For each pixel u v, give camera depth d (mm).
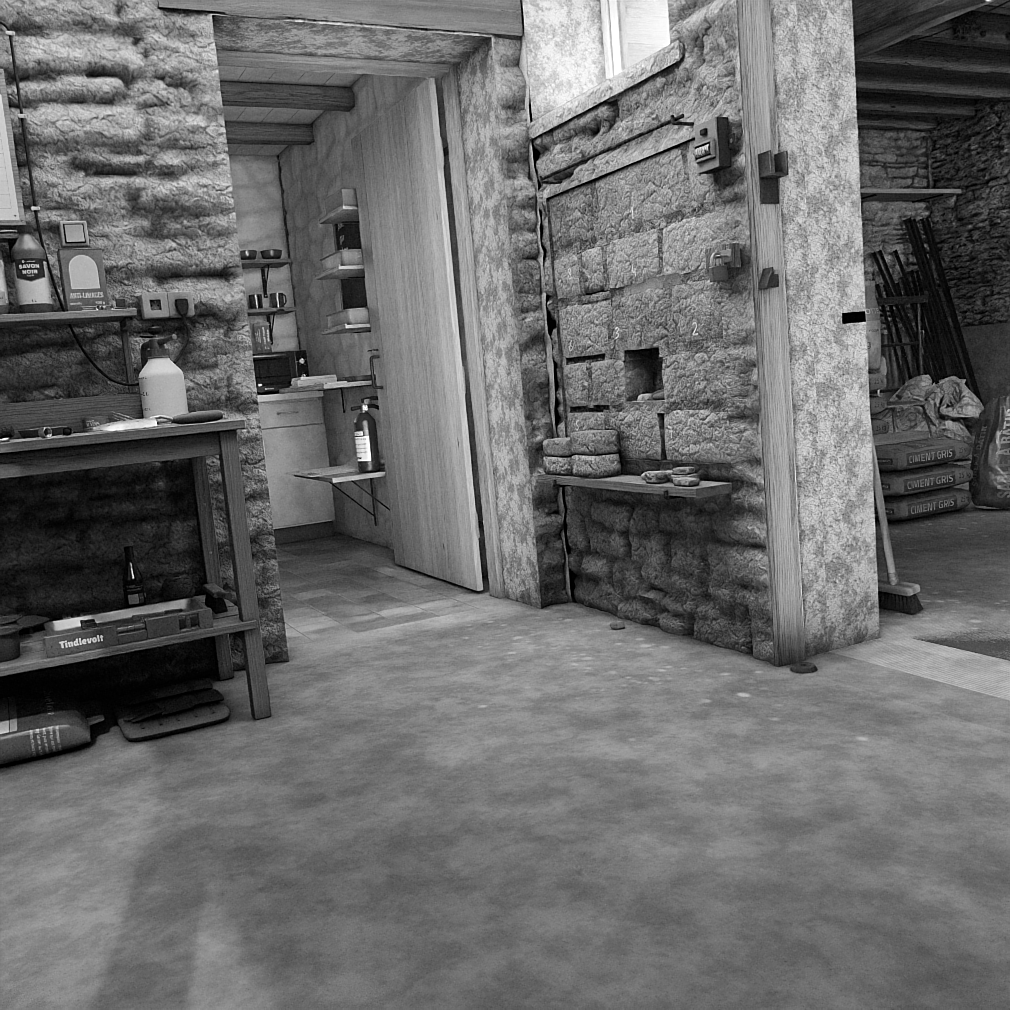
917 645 2837
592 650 3085
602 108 3141
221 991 1466
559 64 3538
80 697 3013
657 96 2917
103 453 2487
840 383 2798
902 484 4740
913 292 8924
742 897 1592
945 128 8690
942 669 2609
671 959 1444
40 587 2944
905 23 4953
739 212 2650
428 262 4031
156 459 2545
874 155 8576
